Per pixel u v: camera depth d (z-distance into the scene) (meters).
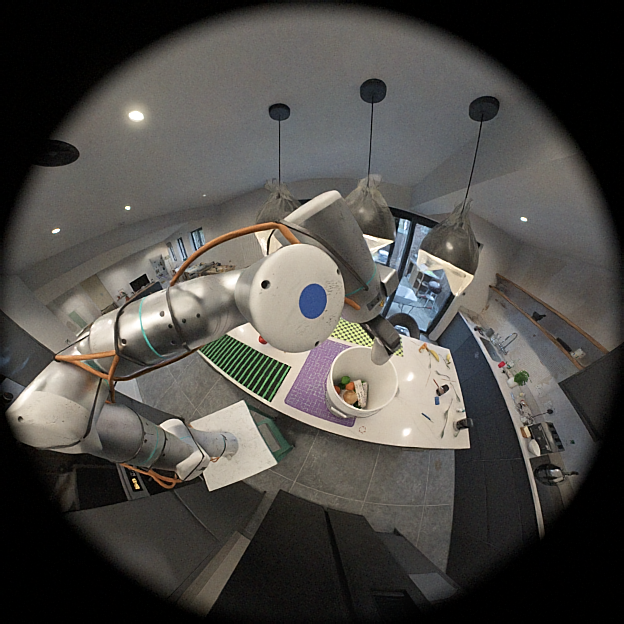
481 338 1.009
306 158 0.730
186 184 0.634
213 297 0.146
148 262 3.682
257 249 2.503
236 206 2.005
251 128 0.262
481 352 0.869
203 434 0.300
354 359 0.649
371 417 0.614
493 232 0.579
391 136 0.271
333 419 0.624
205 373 1.615
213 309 0.145
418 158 0.370
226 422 0.535
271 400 0.704
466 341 1.216
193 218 1.661
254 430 0.533
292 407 0.683
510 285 0.627
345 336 1.114
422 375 0.779
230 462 0.363
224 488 0.398
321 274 0.111
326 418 0.631
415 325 1.364
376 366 0.603
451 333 1.650
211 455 0.275
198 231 2.982
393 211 1.324
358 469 0.797
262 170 0.913
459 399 0.534
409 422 0.539
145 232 0.917
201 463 0.171
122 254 1.671
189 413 1.085
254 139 0.369
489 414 0.444
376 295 0.180
